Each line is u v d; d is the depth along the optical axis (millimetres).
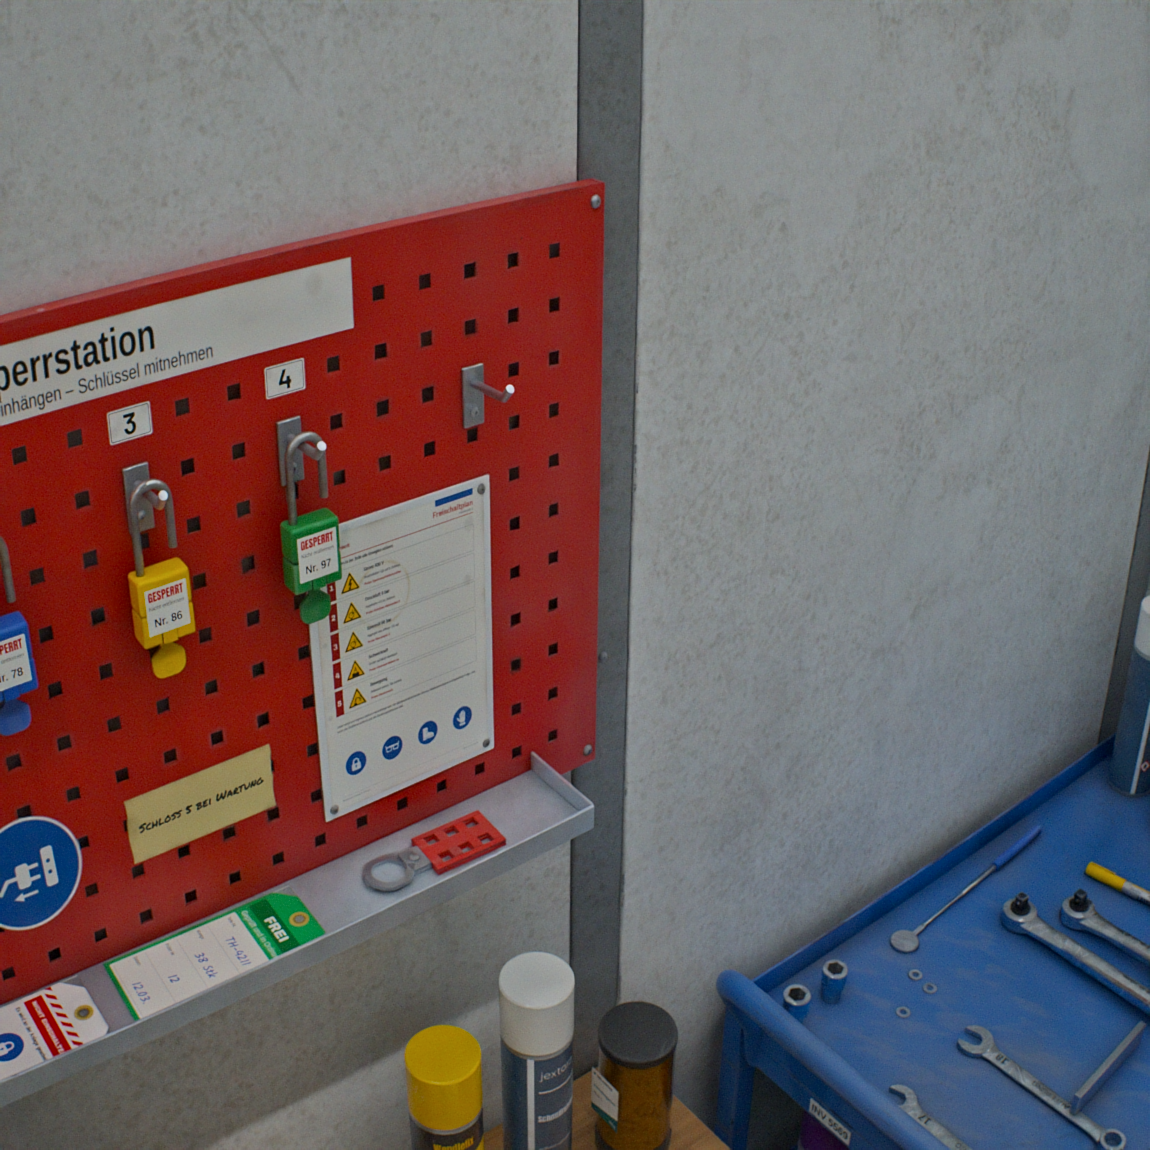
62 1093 1065
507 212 1045
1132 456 1777
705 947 1530
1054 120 1449
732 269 1227
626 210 1133
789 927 1621
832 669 1504
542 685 1224
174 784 1024
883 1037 1529
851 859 1655
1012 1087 1457
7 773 936
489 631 1164
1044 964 1616
